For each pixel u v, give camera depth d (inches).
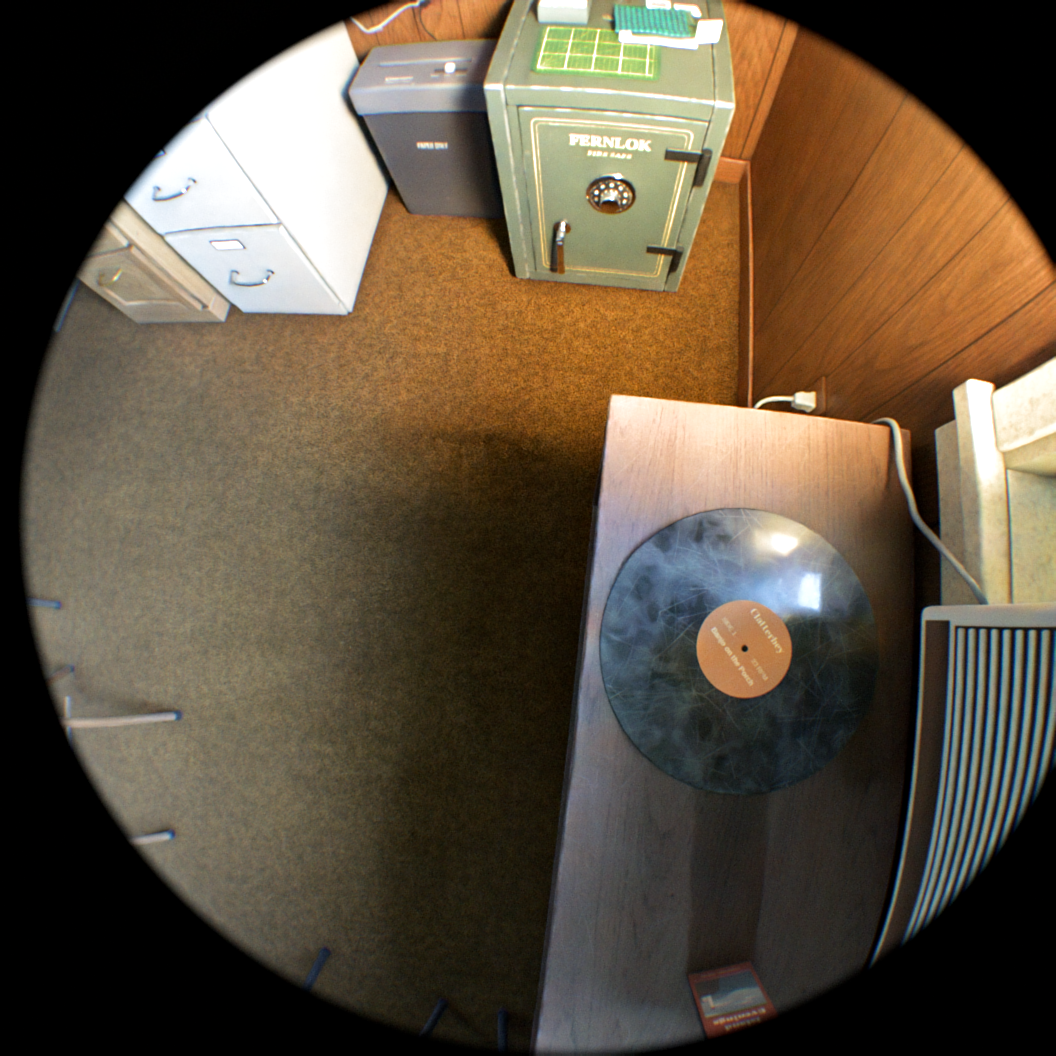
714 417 20.96
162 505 49.12
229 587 47.32
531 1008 39.16
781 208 41.60
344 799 43.33
